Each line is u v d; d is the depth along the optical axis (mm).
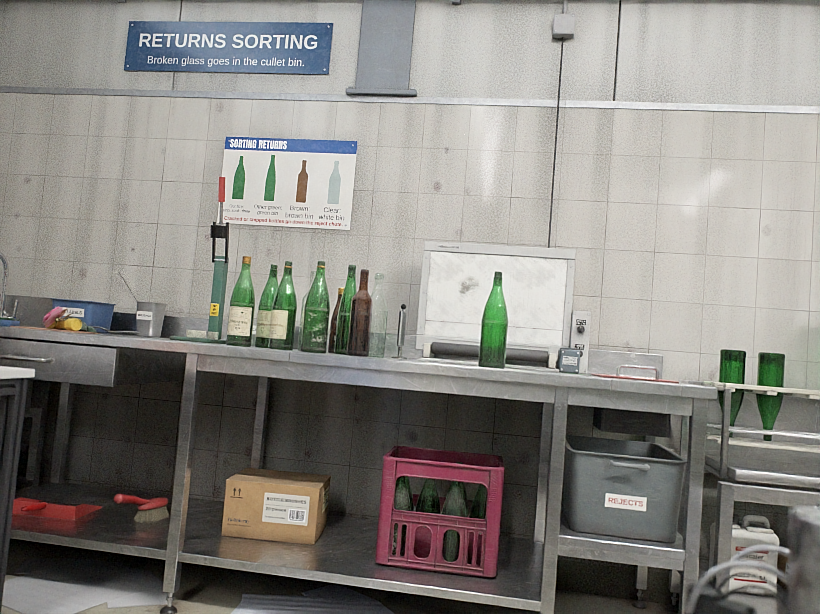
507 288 2727
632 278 2846
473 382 2147
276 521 2458
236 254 3115
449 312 2755
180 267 3151
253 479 2516
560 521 2253
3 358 2322
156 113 3227
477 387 2144
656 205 2853
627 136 2892
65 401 3089
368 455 2956
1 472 1833
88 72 3296
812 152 2777
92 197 3244
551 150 2936
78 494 2894
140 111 3240
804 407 2646
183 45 3224
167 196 3187
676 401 2052
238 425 3053
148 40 3253
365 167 3054
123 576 2532
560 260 2704
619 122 2901
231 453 3049
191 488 3064
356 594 2544
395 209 3019
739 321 2771
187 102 3207
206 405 3083
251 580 2612
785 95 2809
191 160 3182
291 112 3126
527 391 2120
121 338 2306
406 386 2177
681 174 2848
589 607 2622
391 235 3013
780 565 2428
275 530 2457
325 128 3096
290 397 3027
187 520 2633
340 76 3103
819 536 970
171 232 3170
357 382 2202
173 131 3207
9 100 3350
